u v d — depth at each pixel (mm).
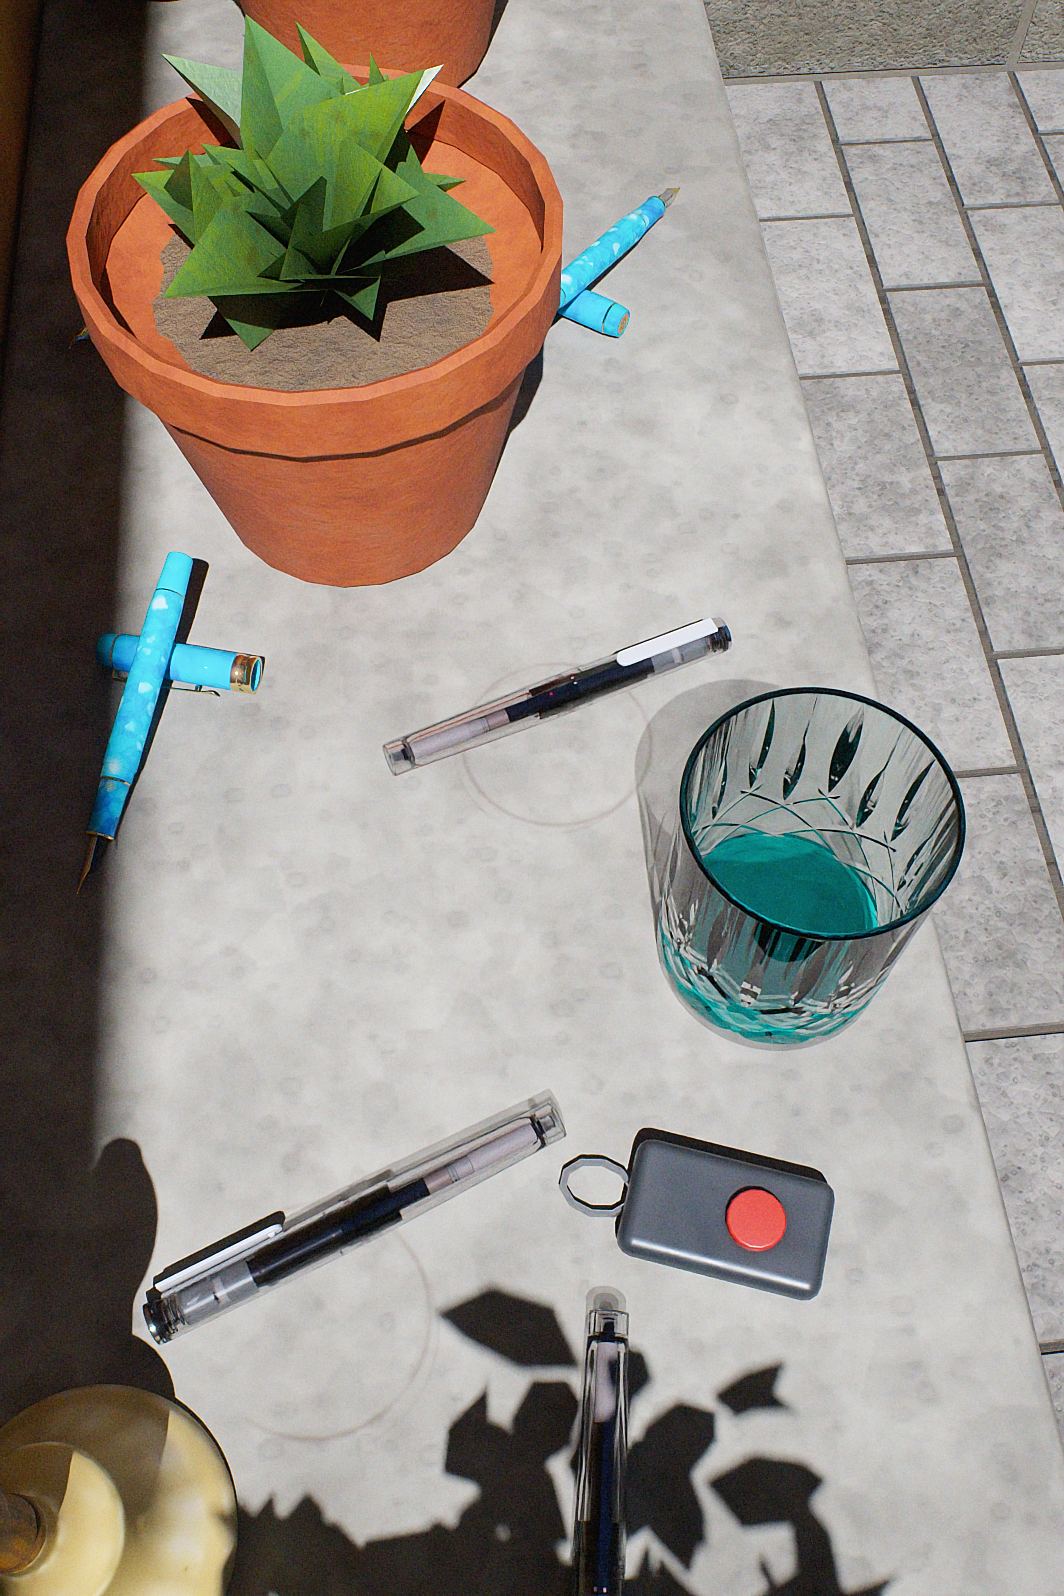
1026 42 1437
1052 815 1056
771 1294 435
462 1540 403
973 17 1406
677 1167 441
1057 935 1011
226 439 446
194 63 459
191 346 475
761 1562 401
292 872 500
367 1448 414
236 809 511
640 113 691
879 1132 459
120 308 480
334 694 534
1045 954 1004
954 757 1080
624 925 491
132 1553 362
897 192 1372
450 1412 419
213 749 523
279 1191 448
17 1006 476
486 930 490
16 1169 451
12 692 533
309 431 439
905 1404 421
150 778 517
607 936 490
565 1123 459
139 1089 463
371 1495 408
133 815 510
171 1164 452
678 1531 404
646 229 642
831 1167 453
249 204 443
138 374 443
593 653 544
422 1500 408
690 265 642
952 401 1246
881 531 1178
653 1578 399
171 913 492
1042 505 1193
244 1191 448
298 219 435
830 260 1327
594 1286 436
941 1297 435
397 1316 431
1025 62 1459
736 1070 468
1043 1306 893
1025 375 1263
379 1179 450
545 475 584
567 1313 432
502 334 442
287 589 556
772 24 1393
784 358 616
